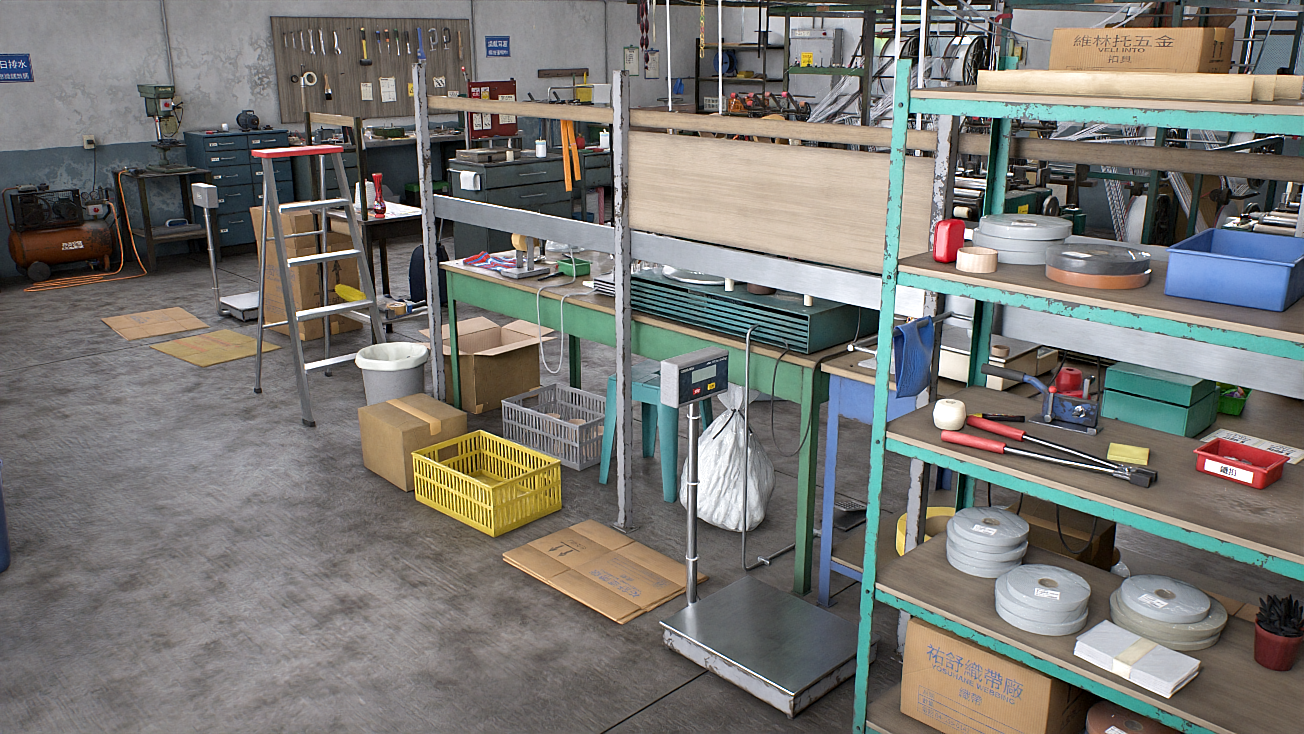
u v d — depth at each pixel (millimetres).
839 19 11370
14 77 7616
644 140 3378
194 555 3649
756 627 3038
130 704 2836
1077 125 9775
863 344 2398
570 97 11229
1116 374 2552
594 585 3418
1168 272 1956
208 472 4342
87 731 2726
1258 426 2604
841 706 2828
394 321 5737
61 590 3418
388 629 3194
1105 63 2088
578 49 11166
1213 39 1985
